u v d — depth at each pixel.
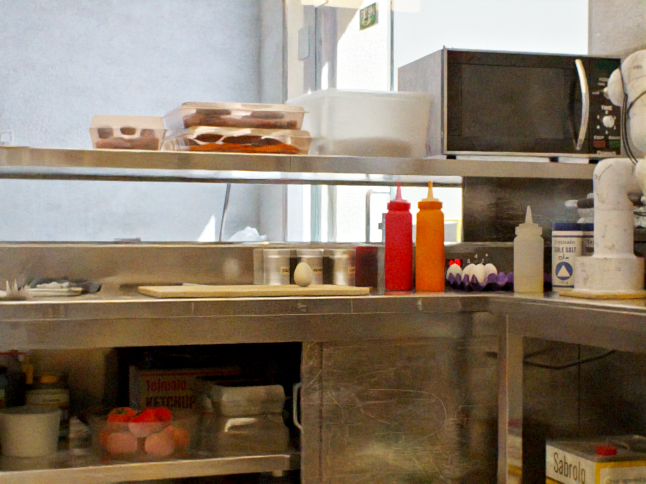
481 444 2.651
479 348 2.646
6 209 6.075
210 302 2.412
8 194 6.078
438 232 2.794
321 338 2.506
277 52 6.245
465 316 2.626
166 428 2.581
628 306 2.076
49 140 6.148
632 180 2.401
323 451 2.517
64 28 6.170
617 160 2.418
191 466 2.473
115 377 3.111
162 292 2.430
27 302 2.284
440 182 3.374
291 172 2.906
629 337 2.104
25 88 6.103
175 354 2.916
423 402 2.599
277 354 3.269
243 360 3.234
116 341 2.353
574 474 2.402
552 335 2.349
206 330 2.418
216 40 6.458
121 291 2.774
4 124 6.068
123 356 3.118
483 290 2.864
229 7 6.482
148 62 6.327
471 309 2.622
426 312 2.593
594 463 2.322
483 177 3.112
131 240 2.873
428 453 2.605
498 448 2.549
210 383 2.918
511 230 3.523
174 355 2.914
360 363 2.545
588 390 2.748
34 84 6.119
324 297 2.501
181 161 2.806
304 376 2.501
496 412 2.663
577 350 2.736
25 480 2.354
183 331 2.401
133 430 2.502
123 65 6.280
